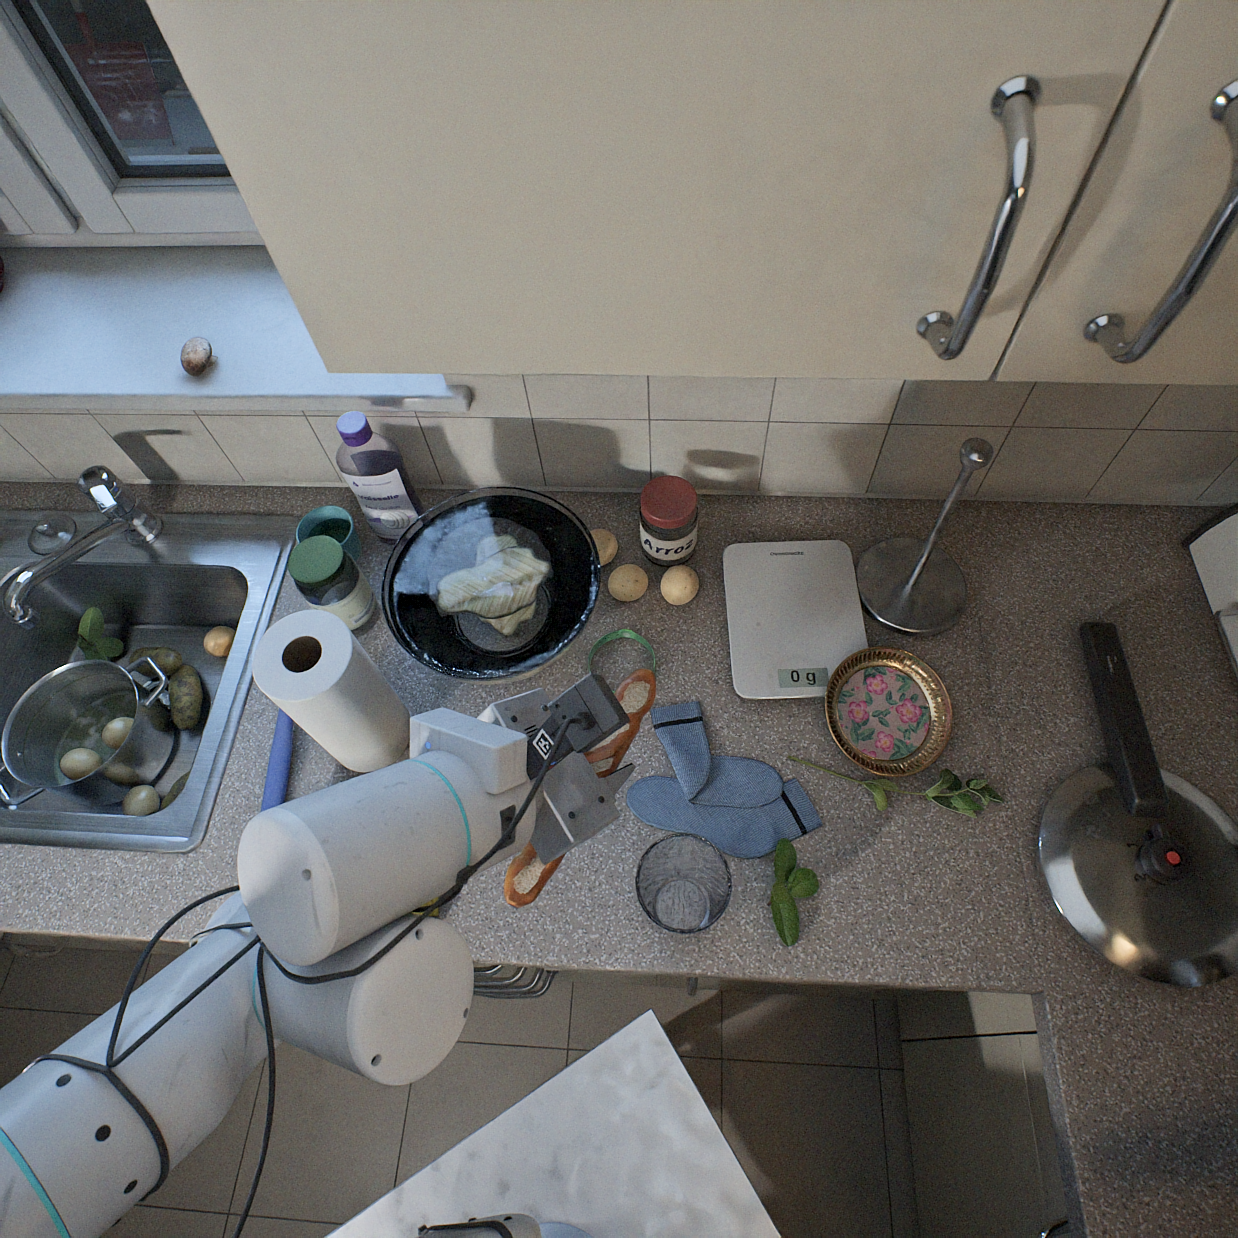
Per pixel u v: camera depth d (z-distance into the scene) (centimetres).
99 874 92.2
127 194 107.3
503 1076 157.2
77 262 116.0
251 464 116.5
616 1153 86.2
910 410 99.5
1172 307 38.2
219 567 113.1
